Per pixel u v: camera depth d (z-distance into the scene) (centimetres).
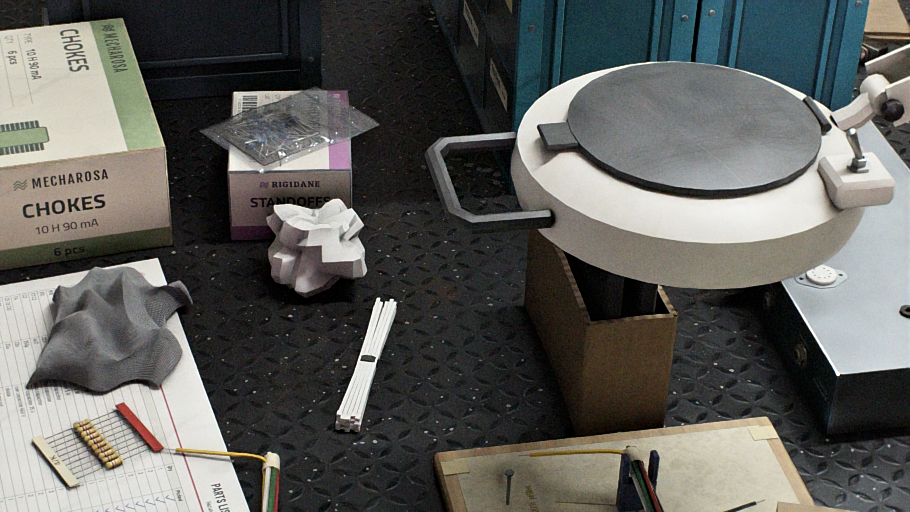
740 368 117.1
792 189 88.0
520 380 115.3
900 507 106.1
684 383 115.6
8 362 115.1
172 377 114.3
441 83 148.9
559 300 112.9
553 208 88.9
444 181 90.9
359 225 122.7
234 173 124.8
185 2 140.4
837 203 87.7
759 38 131.2
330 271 121.2
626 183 88.0
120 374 112.9
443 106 145.6
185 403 112.1
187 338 118.1
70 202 122.6
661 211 86.4
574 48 127.9
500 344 118.5
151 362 113.6
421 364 116.5
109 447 107.7
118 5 139.4
